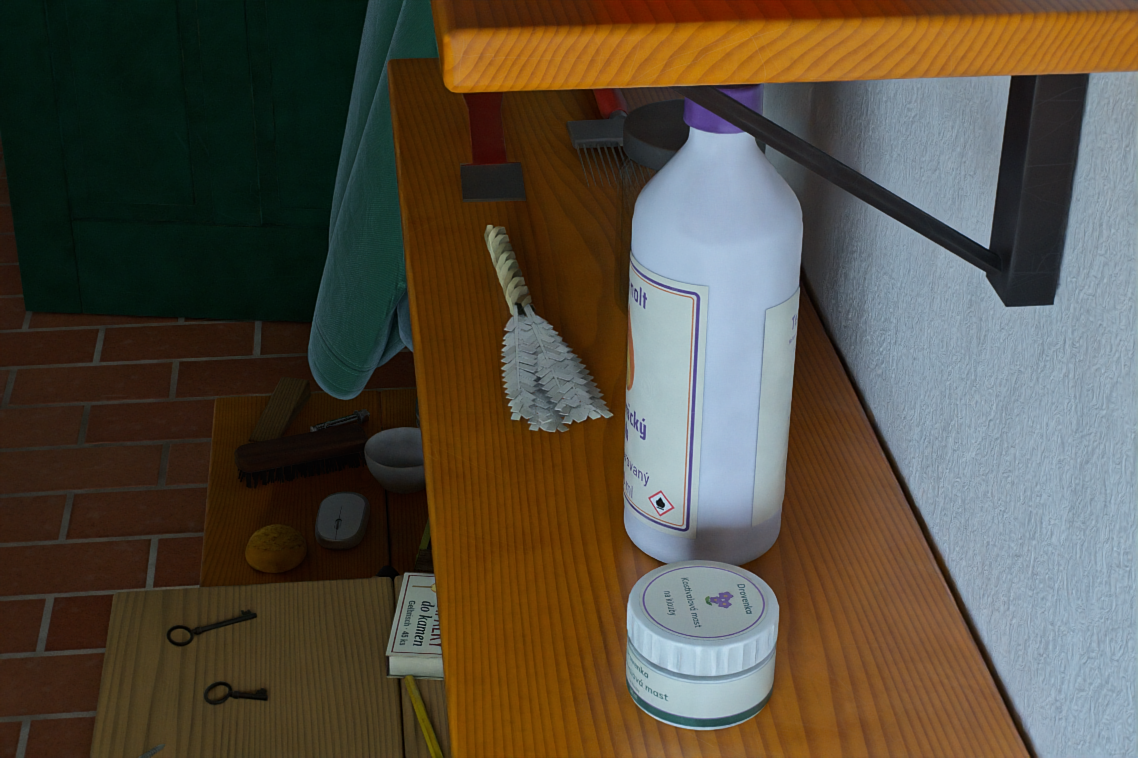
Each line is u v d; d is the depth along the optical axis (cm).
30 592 309.4
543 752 75.6
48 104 367.6
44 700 286.4
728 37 58.3
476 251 113.6
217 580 233.4
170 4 357.1
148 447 347.5
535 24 57.9
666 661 75.4
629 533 87.5
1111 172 66.2
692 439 82.5
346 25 357.0
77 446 347.7
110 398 362.2
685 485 83.7
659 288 79.9
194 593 162.8
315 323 194.4
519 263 112.3
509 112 132.2
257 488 250.9
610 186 121.8
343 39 358.4
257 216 376.4
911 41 59.0
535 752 75.6
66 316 390.0
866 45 58.9
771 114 119.2
